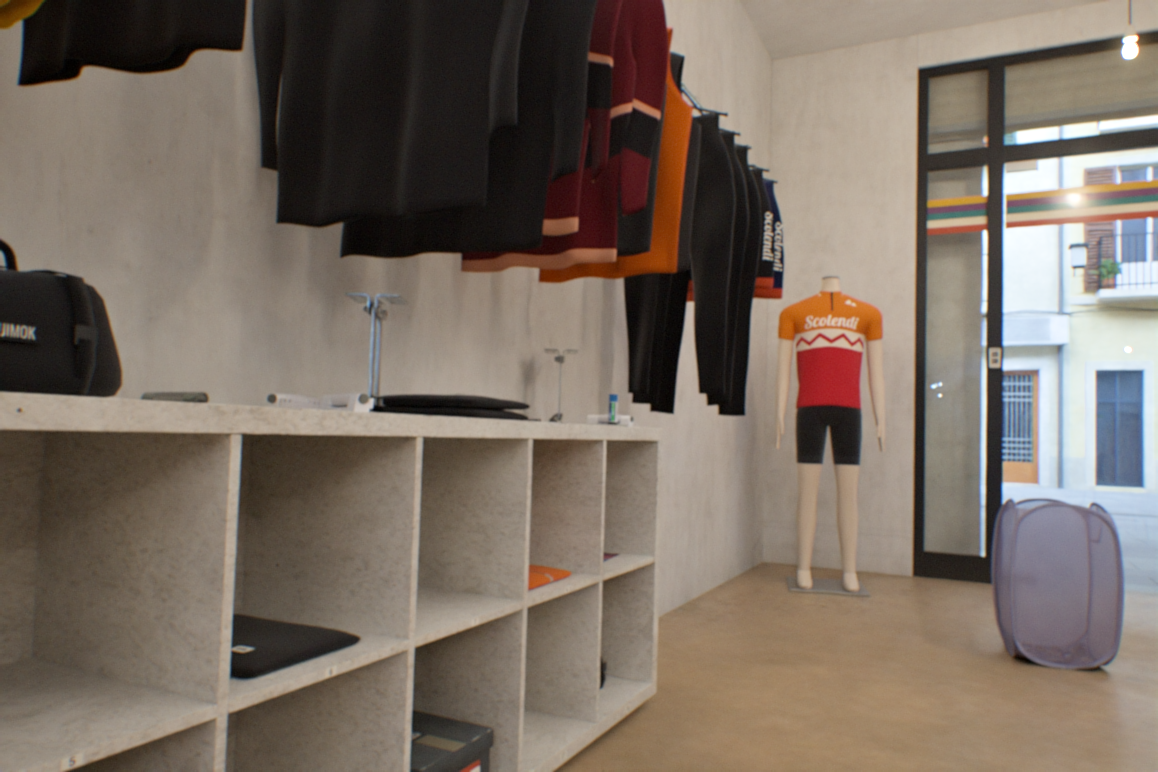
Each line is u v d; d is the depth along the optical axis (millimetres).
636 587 2346
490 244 1446
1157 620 3711
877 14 4666
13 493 1145
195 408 962
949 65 4818
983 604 3964
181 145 1392
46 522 1170
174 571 1044
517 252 1859
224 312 1473
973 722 2269
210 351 1447
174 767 1024
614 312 3035
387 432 1273
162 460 1067
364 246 1560
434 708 1743
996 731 2203
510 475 1692
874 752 2027
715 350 2575
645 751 1989
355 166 1355
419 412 1638
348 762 1370
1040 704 2446
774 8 4634
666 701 2370
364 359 1808
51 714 945
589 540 2012
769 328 5175
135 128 1317
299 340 1635
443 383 2074
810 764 1940
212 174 1449
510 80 1217
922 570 4725
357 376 1788
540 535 2074
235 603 1488
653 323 2652
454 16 1282
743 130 4651
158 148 1354
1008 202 4657
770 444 5130
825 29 4853
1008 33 4658
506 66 1218
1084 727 2255
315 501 1436
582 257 1778
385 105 1351
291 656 1161
